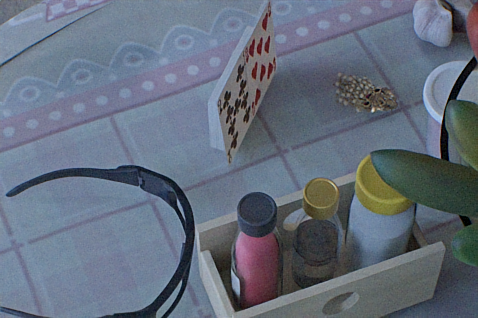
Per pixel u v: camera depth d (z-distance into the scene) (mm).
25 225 977
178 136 1016
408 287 884
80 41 1072
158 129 1020
